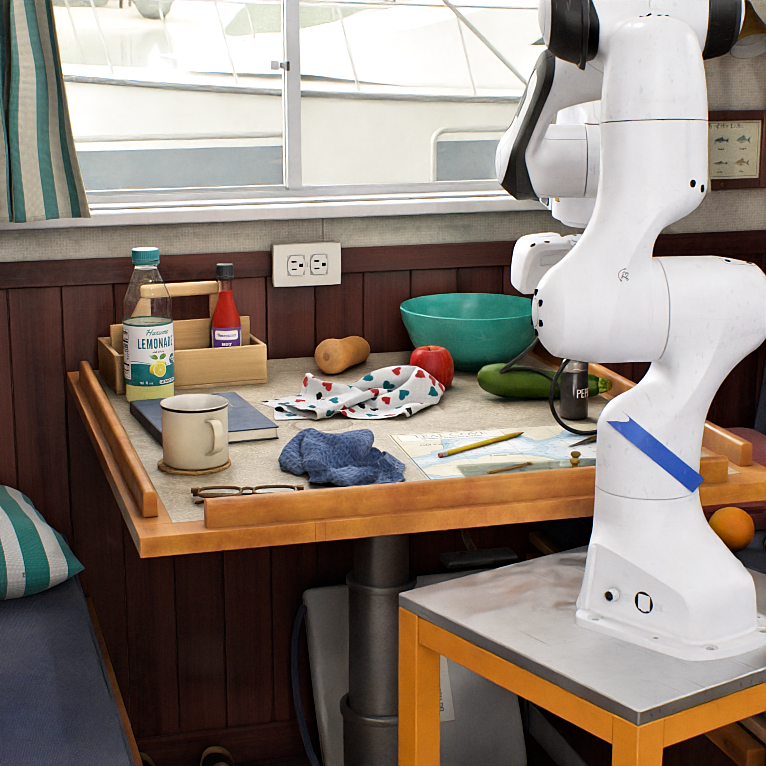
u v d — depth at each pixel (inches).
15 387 103.52
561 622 67.91
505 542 115.78
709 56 68.15
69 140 97.26
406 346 110.36
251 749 113.53
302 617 110.29
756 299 65.23
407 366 95.56
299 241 106.62
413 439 87.08
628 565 66.37
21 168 95.99
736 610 65.32
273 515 73.09
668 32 63.70
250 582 110.99
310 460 79.62
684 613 64.70
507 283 111.41
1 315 102.27
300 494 73.32
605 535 67.39
